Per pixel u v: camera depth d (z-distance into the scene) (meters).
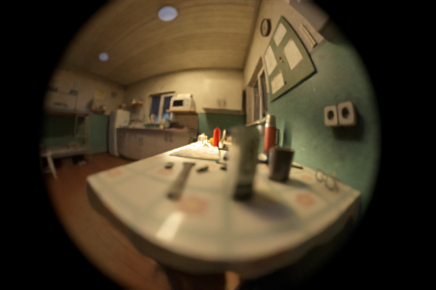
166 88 2.378
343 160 0.104
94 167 1.060
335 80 0.099
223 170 0.324
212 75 2.204
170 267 0.192
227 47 1.365
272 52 0.545
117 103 2.434
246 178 0.160
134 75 2.077
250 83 1.712
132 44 0.869
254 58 1.116
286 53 0.363
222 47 1.382
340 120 0.111
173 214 0.113
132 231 0.061
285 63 0.424
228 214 0.125
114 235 0.243
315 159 0.272
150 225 0.079
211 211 0.132
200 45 1.350
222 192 0.192
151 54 1.400
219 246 0.065
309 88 0.284
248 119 1.872
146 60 1.563
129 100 2.594
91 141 1.474
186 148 0.710
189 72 2.275
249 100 1.846
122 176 0.176
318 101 0.240
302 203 0.108
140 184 0.171
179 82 2.323
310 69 0.219
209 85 1.921
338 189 0.075
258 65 1.093
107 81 1.622
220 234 0.085
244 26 0.751
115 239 0.213
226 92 1.886
